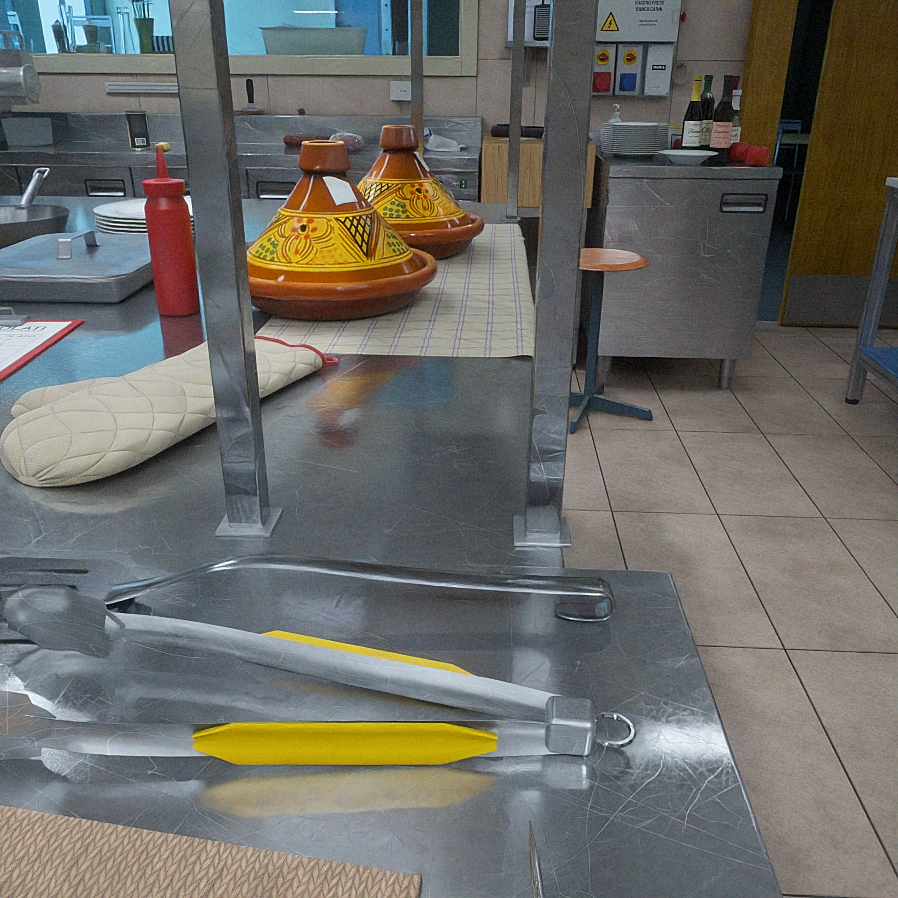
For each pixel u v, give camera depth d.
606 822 0.343
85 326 1.072
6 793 0.354
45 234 1.571
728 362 3.381
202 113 0.482
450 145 3.530
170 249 1.078
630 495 2.561
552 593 0.459
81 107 3.956
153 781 0.361
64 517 0.614
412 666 0.397
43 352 0.972
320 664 0.406
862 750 1.599
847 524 2.405
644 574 0.513
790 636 1.923
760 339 4.086
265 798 0.353
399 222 1.394
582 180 0.486
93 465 0.652
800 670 1.813
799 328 4.269
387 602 0.484
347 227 1.076
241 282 0.529
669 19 3.581
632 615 0.474
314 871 0.316
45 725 0.364
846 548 2.288
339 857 0.326
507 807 0.349
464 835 0.336
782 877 1.344
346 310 1.065
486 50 3.761
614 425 3.071
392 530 0.600
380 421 0.787
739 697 1.733
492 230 1.745
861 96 3.836
